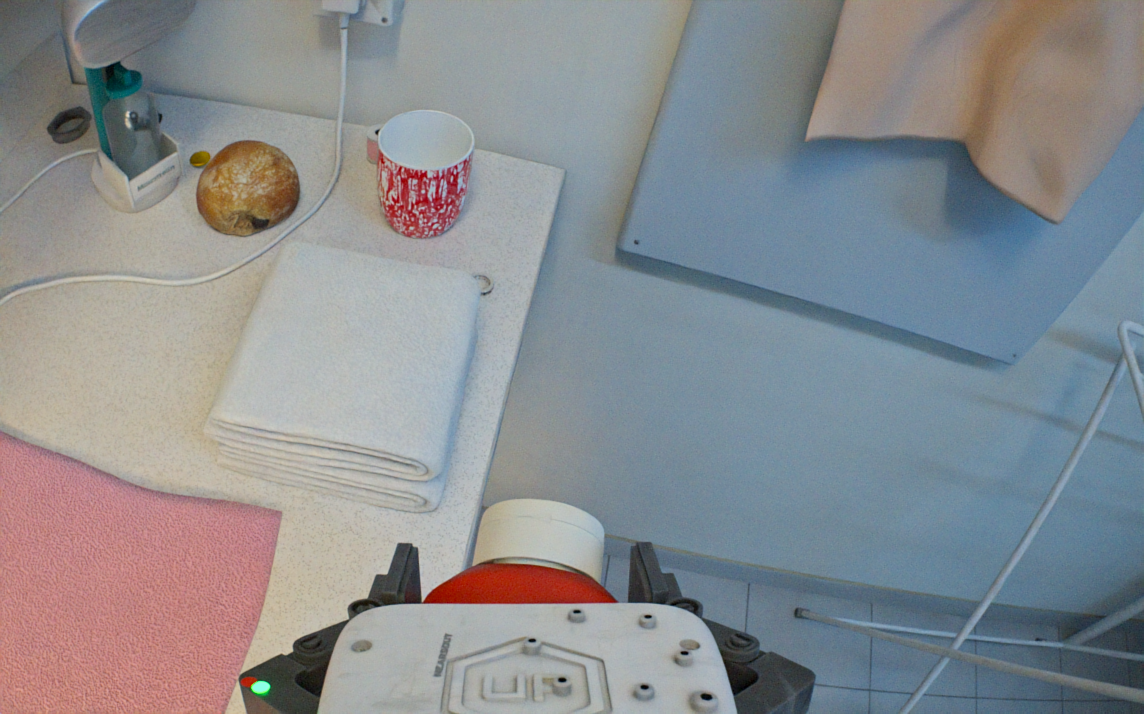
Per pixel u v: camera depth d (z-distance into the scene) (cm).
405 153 69.8
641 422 115.6
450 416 51.1
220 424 47.4
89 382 55.2
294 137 75.6
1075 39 46.3
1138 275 74.1
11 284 58.8
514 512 28.0
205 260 64.4
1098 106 48.8
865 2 51.2
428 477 49.8
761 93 65.8
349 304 53.3
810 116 66.6
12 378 53.6
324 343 50.9
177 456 53.4
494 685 16.9
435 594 26.3
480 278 68.3
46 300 58.7
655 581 24.3
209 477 53.0
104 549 47.4
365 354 51.0
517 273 69.5
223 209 63.8
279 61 74.2
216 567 48.7
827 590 152.4
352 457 49.4
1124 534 120.7
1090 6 43.2
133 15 48.1
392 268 55.8
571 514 28.1
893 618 153.9
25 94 67.7
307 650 20.9
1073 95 49.5
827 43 60.2
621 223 85.8
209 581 48.0
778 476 121.4
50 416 52.6
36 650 41.8
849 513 127.5
